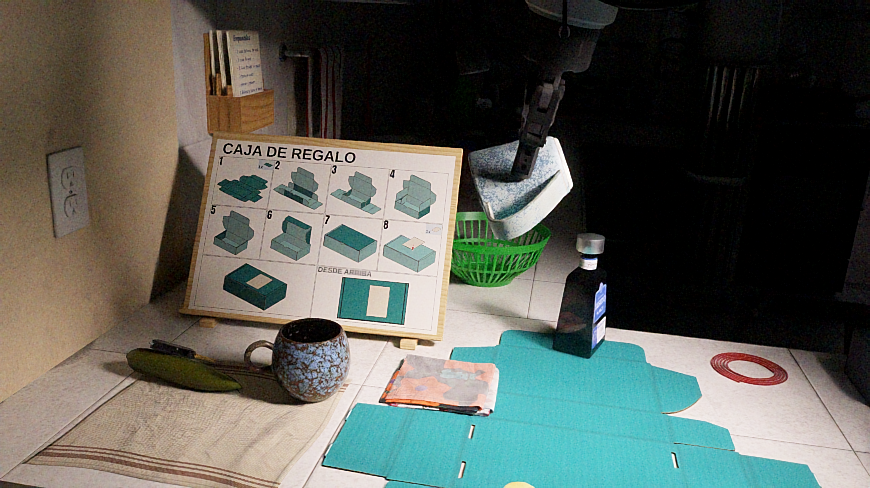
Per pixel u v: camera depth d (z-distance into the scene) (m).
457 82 3.057
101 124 1.069
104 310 1.121
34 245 0.956
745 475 0.840
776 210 3.720
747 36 2.932
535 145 0.746
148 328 1.150
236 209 1.207
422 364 1.054
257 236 1.194
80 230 1.046
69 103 0.996
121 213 1.140
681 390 1.027
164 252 1.278
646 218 4.216
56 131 0.976
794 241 3.744
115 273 1.140
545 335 1.184
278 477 0.801
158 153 1.228
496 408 0.958
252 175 1.216
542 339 1.169
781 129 3.608
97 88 1.052
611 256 4.293
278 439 0.871
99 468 0.802
